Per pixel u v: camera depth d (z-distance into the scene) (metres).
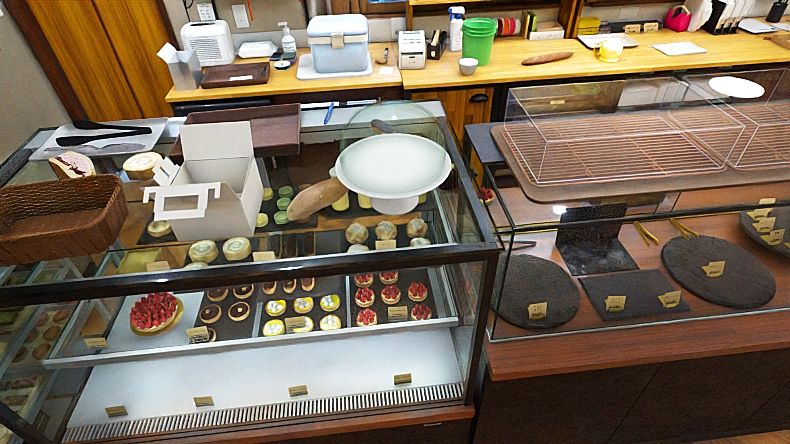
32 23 2.402
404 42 2.235
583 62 2.281
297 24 2.510
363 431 1.273
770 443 1.621
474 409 1.237
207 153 0.922
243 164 0.938
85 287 0.799
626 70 2.202
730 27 2.564
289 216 0.895
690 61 2.246
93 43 2.517
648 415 1.408
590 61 2.289
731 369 1.255
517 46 2.492
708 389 1.327
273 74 2.290
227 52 2.367
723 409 1.440
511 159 1.043
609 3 2.576
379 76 2.225
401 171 0.861
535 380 1.176
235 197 0.803
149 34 2.517
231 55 2.397
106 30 2.480
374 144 0.944
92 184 0.930
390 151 0.920
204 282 0.809
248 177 0.874
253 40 2.537
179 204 0.812
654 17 2.694
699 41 2.461
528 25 2.574
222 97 2.131
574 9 2.453
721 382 1.304
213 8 2.400
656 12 2.675
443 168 0.865
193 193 0.736
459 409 1.238
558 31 2.539
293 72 2.302
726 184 0.942
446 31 2.437
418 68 2.275
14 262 0.826
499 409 1.267
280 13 2.462
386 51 2.453
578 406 1.309
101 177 0.922
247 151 0.925
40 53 2.457
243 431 1.210
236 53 2.470
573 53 2.340
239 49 2.519
